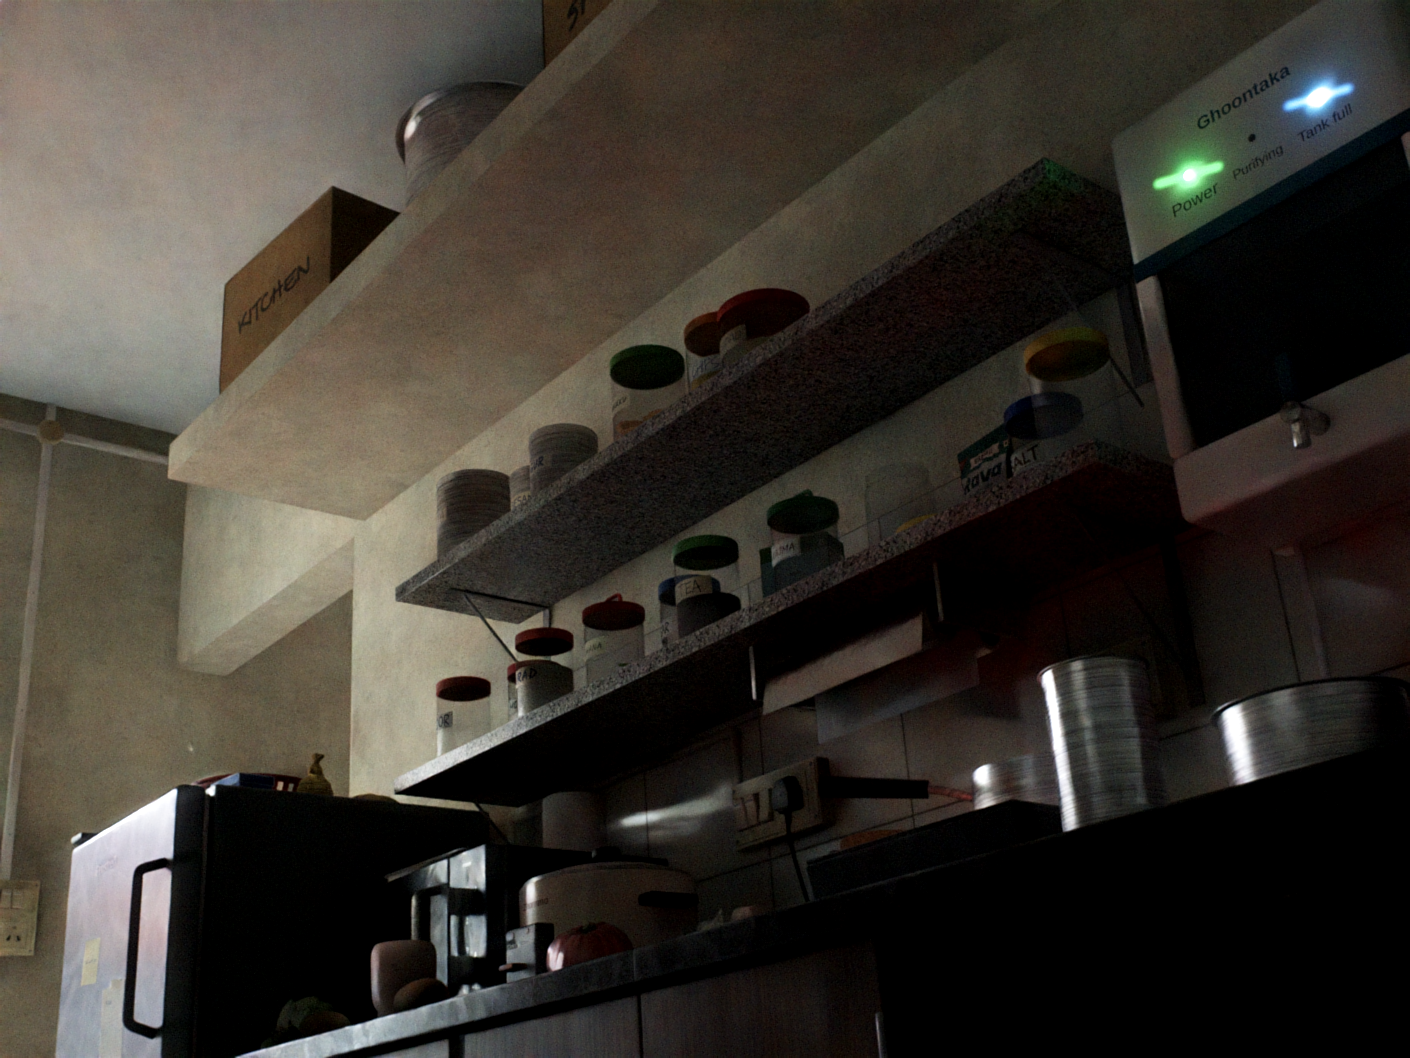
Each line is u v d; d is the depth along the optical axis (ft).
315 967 8.780
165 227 12.516
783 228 8.731
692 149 8.221
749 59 7.602
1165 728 6.142
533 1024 5.866
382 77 11.055
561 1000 5.621
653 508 8.607
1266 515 5.455
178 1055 8.163
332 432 10.866
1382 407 4.954
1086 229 6.355
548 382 10.421
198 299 13.506
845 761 7.511
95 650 14.488
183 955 8.348
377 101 11.287
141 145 11.562
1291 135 5.407
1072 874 3.987
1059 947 4.918
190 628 14.800
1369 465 5.118
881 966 4.567
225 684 15.174
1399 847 3.926
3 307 13.415
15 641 14.061
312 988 8.730
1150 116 5.915
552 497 8.405
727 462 8.135
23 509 14.504
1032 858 4.090
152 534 15.216
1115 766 4.325
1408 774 3.348
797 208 8.665
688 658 7.263
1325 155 5.280
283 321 10.586
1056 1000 4.828
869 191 8.208
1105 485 5.760
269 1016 8.527
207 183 12.031
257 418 10.607
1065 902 4.362
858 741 7.467
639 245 9.009
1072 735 4.409
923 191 7.878
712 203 8.678
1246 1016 5.408
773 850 7.795
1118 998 5.015
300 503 11.888
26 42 10.496
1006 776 5.230
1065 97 7.233
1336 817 3.527
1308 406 5.042
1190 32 6.728
